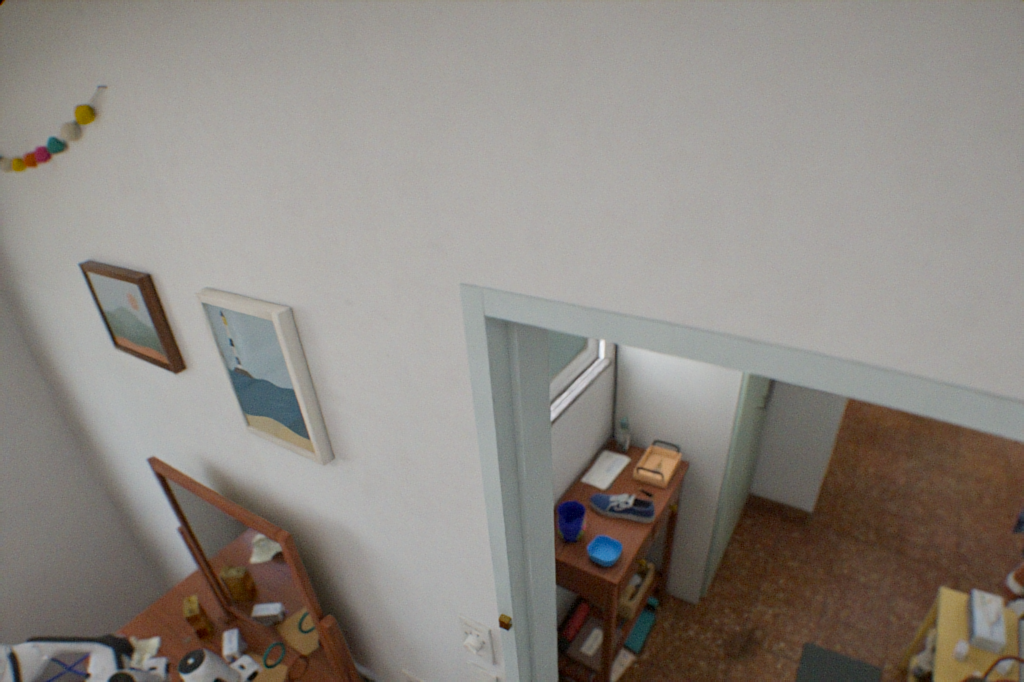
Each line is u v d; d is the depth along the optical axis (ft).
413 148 2.047
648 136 1.607
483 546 3.157
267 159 2.474
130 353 4.260
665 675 8.050
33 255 4.725
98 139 3.153
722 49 1.389
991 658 6.074
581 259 1.929
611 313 1.959
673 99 1.518
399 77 1.919
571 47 1.581
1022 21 1.011
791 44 1.303
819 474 9.671
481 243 2.111
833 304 1.578
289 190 2.503
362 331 2.743
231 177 2.670
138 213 3.316
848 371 1.635
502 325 2.395
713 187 1.588
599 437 7.754
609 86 1.587
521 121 1.782
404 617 4.213
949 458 11.550
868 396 1.639
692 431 7.367
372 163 2.180
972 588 8.833
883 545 9.752
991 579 8.939
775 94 1.383
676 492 7.391
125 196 3.303
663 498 6.938
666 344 1.908
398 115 2.004
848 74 1.274
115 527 7.862
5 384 6.177
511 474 2.835
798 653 8.183
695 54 1.429
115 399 5.315
